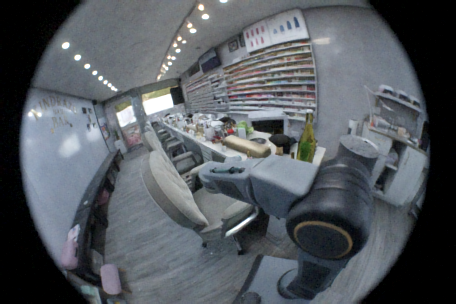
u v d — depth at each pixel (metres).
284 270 0.308
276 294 0.210
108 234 0.867
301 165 0.134
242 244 0.870
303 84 1.395
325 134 1.419
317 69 1.112
